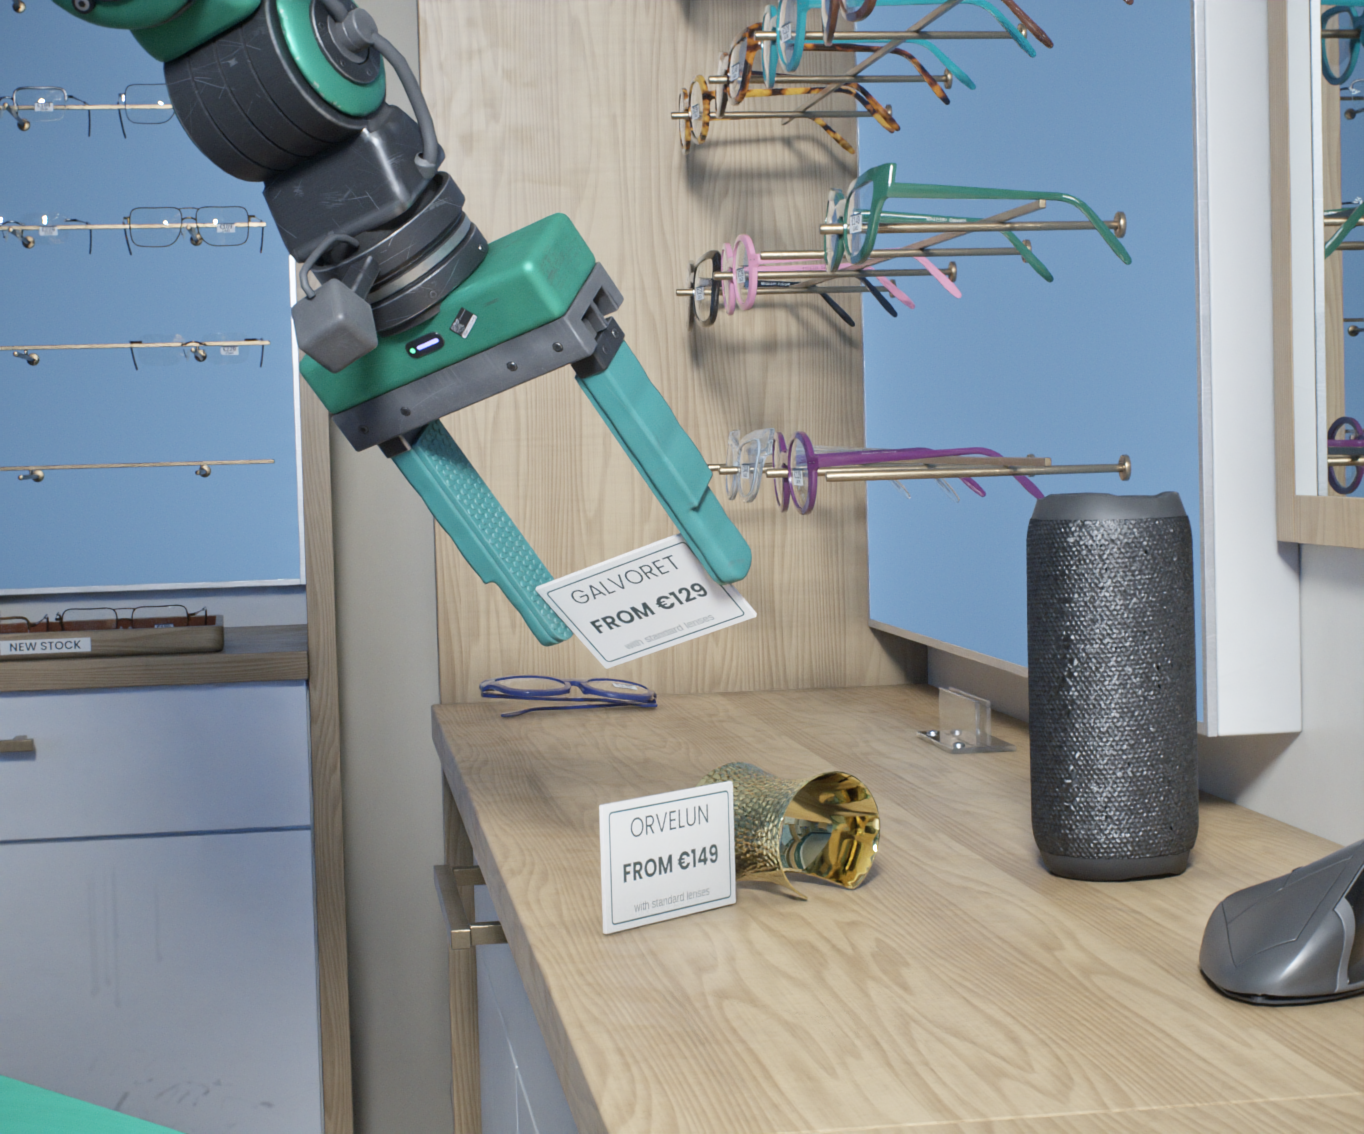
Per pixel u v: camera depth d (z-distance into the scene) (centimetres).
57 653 262.0
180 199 295.4
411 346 105.2
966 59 173.1
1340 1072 81.8
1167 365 134.2
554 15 205.2
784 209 208.7
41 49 292.3
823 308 209.6
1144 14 135.9
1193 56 128.5
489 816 143.1
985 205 169.5
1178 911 109.6
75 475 294.9
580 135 205.9
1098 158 144.8
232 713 266.0
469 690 206.4
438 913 310.0
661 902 110.0
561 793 151.6
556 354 103.5
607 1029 90.5
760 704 198.9
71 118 293.2
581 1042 88.7
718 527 109.3
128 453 295.7
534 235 103.6
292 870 267.6
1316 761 129.0
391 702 308.0
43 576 294.9
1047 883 117.2
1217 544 129.5
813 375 209.7
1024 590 163.3
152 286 295.4
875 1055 85.7
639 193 206.8
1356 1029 87.5
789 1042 87.8
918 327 189.7
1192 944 102.6
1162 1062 83.7
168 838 265.5
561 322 102.5
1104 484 145.8
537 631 114.3
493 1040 187.1
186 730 265.3
